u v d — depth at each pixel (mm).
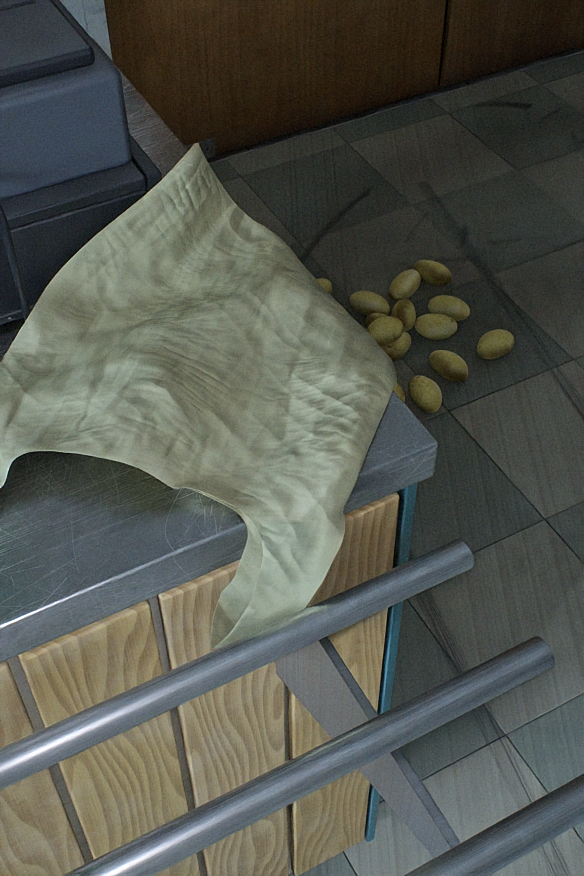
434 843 717
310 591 788
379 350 886
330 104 2745
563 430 2046
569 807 680
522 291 2327
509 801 1549
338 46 2639
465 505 1923
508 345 2158
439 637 1737
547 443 2023
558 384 2131
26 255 866
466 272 2373
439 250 2428
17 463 801
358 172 2643
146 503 774
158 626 848
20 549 747
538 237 2457
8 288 878
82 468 797
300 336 887
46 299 875
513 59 2945
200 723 958
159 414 787
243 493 773
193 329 867
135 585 745
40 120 815
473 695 737
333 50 2639
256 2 2450
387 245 2442
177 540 751
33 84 807
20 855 959
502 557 1844
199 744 984
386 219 2510
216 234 970
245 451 802
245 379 849
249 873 1262
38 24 840
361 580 927
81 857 1021
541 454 2004
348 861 1494
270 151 2710
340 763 704
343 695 787
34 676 787
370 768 792
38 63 802
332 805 1246
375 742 713
